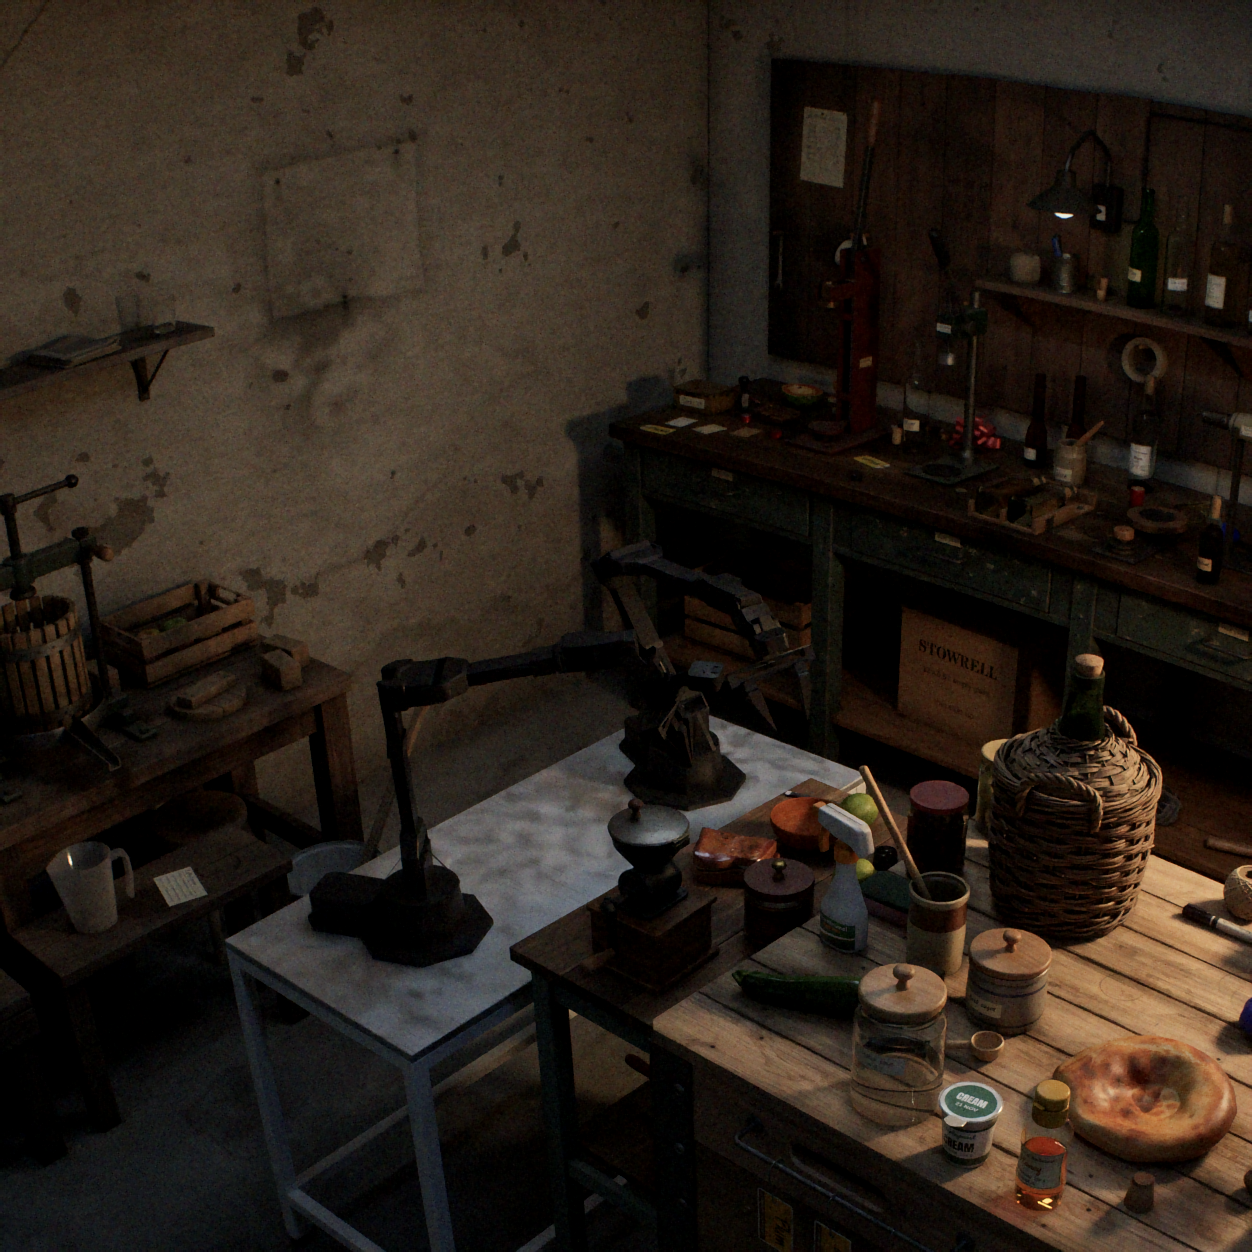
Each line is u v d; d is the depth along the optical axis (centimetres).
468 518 442.9
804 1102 206.6
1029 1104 206.5
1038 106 375.6
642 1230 312.0
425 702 243.8
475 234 403.4
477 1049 355.6
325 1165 304.7
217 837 348.0
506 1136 333.0
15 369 319.2
